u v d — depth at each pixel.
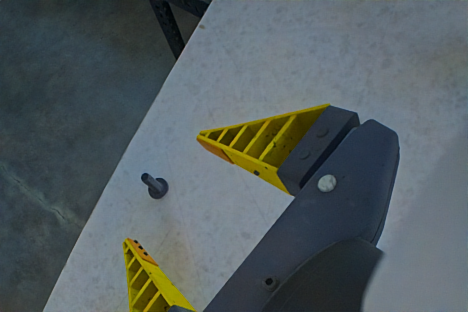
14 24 1.121
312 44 0.152
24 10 1.104
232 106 0.166
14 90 1.134
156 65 0.960
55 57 1.072
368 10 0.143
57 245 1.107
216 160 0.171
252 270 0.098
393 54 0.141
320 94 0.153
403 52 0.140
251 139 0.130
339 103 0.150
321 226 0.087
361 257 0.071
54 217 1.105
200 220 0.175
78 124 1.056
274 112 0.160
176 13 0.930
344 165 0.086
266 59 0.159
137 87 0.984
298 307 0.070
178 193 0.178
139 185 0.185
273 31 0.157
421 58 0.138
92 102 1.036
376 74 0.144
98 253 0.195
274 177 0.115
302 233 0.090
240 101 0.165
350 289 0.066
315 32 0.151
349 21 0.146
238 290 0.100
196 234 0.176
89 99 1.039
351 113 0.094
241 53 0.163
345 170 0.086
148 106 0.977
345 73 0.148
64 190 1.087
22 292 1.168
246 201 0.167
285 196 0.161
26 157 1.131
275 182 0.120
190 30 0.921
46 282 1.131
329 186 0.086
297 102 0.156
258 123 0.121
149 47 0.964
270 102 0.160
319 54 0.151
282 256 0.093
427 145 0.140
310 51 0.152
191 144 0.174
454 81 0.135
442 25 0.134
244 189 0.167
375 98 0.145
